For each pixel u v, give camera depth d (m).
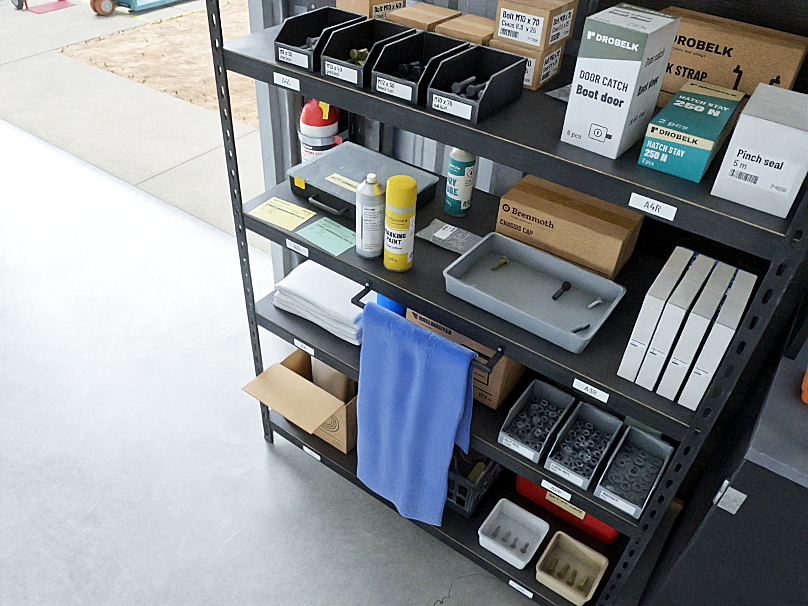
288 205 1.655
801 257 0.880
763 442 1.082
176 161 3.733
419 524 1.896
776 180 0.896
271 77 1.318
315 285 1.807
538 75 1.230
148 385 2.384
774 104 0.912
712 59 1.119
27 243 3.043
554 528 1.869
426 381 1.411
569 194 1.526
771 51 1.058
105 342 2.548
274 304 1.848
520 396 1.528
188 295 2.798
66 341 2.542
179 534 1.927
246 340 2.597
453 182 1.594
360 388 1.591
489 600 1.815
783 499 1.097
